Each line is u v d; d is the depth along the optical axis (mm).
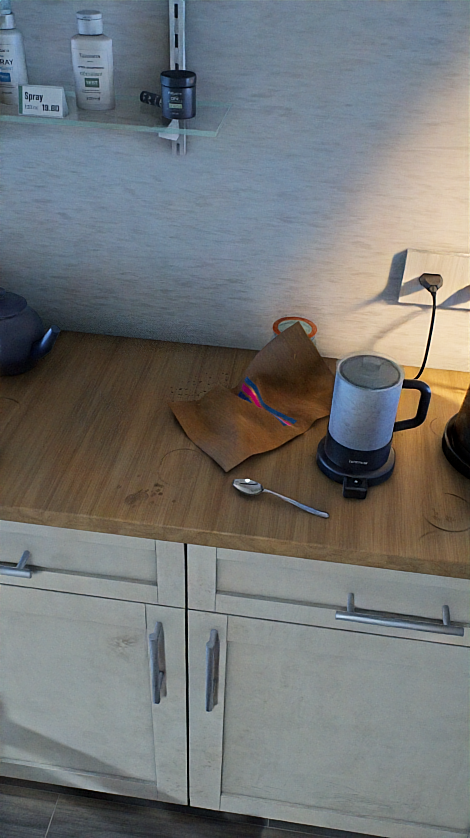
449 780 1277
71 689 1269
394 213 1126
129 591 1076
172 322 1296
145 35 1024
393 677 1125
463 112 1027
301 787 1361
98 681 1243
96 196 1175
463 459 1056
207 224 1178
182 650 1144
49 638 1188
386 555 931
